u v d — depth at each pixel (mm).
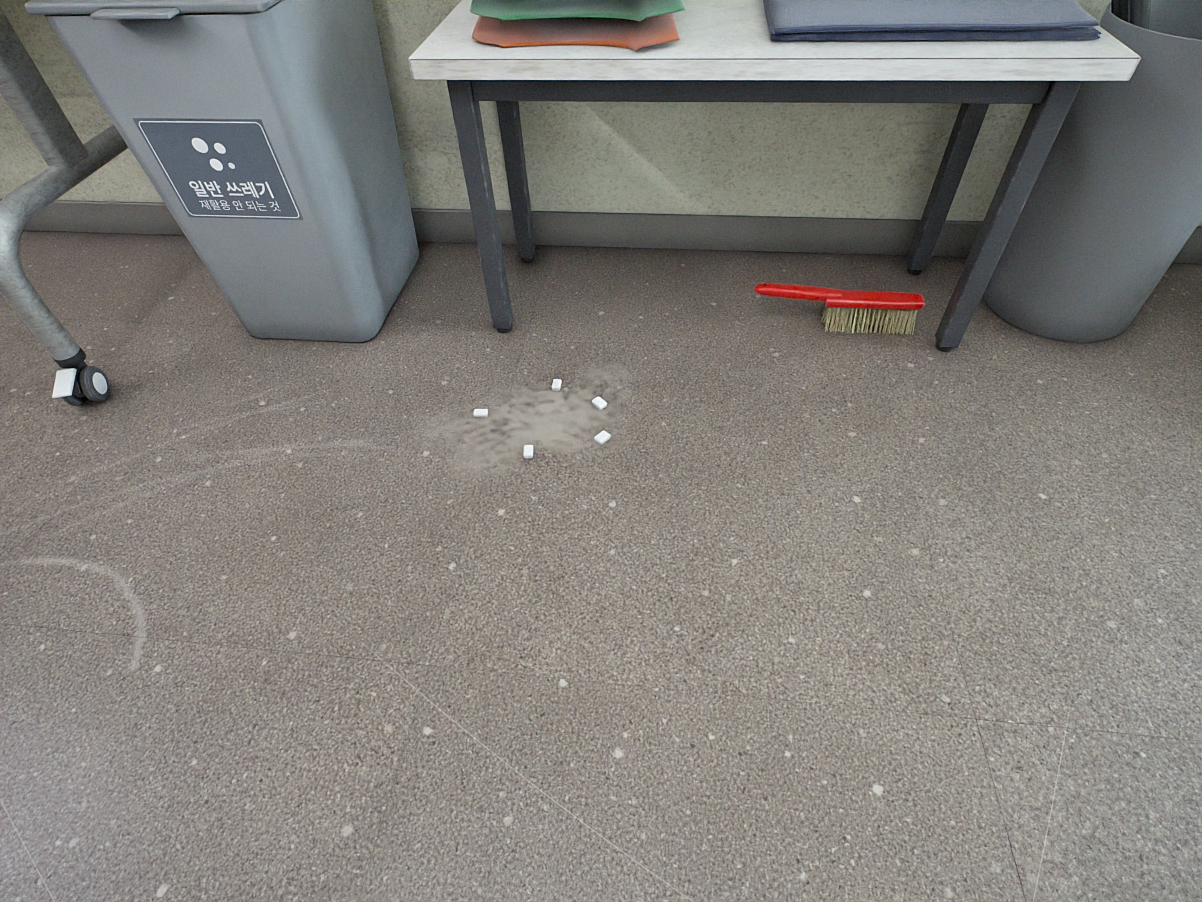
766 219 1281
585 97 874
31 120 959
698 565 836
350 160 1024
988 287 1174
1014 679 722
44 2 793
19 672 770
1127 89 868
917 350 1106
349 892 610
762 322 1174
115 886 620
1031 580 804
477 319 1211
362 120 1052
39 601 835
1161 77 836
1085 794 643
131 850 640
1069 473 915
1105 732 681
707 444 977
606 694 727
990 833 623
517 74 825
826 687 724
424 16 1099
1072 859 607
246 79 835
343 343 1177
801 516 882
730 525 876
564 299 1245
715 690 726
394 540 879
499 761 683
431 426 1025
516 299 1250
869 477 923
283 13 816
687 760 677
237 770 687
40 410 1083
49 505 943
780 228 1291
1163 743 672
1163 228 947
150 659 775
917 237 1216
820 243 1304
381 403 1065
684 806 648
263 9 773
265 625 800
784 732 693
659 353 1125
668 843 627
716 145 1198
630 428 1006
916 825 630
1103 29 807
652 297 1239
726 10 921
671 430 1000
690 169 1235
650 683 734
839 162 1195
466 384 1089
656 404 1040
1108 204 947
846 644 757
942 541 847
